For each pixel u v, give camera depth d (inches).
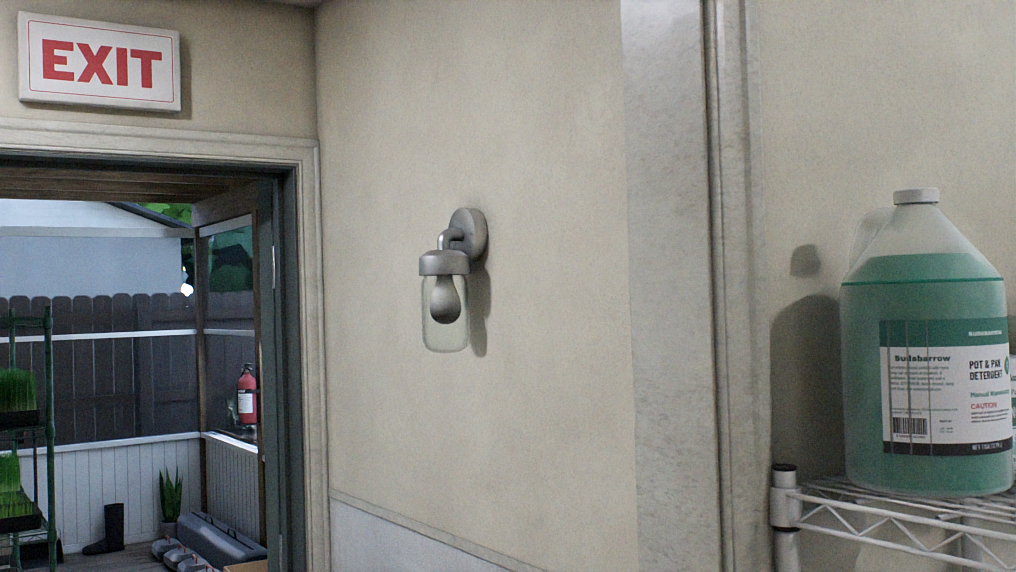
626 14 41.28
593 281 59.28
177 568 237.64
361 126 87.67
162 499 274.88
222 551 233.78
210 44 90.98
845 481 38.82
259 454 238.11
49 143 82.77
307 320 95.08
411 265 79.77
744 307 37.88
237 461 257.28
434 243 76.37
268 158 93.49
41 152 82.67
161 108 87.00
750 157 38.10
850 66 42.61
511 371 67.23
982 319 34.79
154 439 275.43
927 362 34.79
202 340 283.76
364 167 87.26
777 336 39.47
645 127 40.37
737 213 37.85
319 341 95.54
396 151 81.77
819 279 41.01
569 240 61.30
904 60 44.80
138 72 85.97
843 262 41.92
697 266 37.91
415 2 78.44
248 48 92.98
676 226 38.88
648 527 40.60
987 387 34.79
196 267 283.71
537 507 64.80
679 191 38.70
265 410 101.20
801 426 40.09
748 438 37.77
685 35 38.27
